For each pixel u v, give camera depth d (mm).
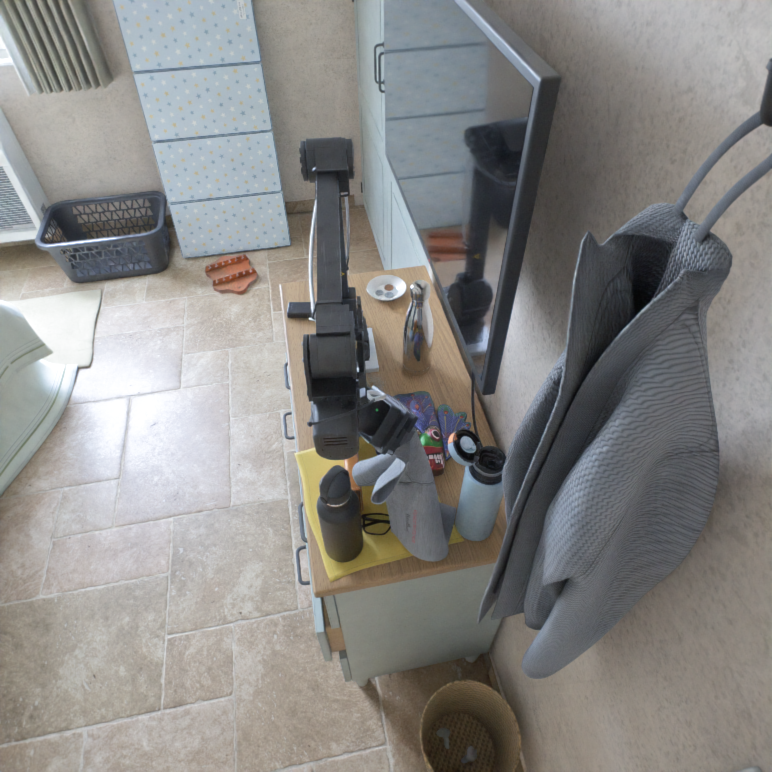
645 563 612
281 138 2980
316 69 2763
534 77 495
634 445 440
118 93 2673
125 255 2808
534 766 1370
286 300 1538
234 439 2237
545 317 907
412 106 948
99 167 2909
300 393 1317
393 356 1394
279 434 2251
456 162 754
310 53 2705
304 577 1863
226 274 2900
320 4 2563
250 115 2704
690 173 532
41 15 2330
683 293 360
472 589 1190
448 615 1287
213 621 1773
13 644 1733
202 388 2416
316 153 878
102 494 2078
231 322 2690
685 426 444
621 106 622
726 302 512
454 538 1072
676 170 550
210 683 1655
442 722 1578
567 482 510
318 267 765
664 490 517
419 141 937
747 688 563
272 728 1578
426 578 1094
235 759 1532
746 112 458
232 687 1648
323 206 833
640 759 815
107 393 2403
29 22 2321
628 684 816
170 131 2678
